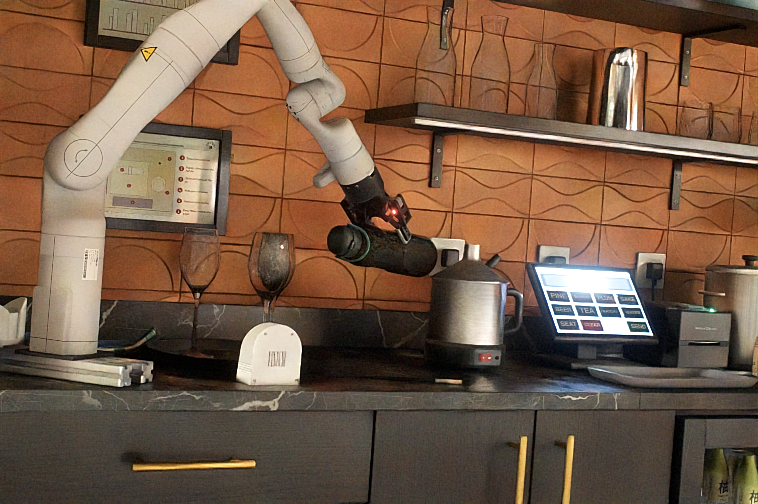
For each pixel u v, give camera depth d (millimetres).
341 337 2438
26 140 2158
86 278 1699
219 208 2302
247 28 2334
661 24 2703
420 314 2517
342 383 1866
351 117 2442
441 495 1886
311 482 1785
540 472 1968
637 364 2364
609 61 2537
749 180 2926
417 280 2528
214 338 2317
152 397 1650
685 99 2826
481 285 2168
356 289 2465
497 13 2585
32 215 2169
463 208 2570
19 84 2148
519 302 2282
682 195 2835
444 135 2524
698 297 2871
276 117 2370
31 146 2162
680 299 2847
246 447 1736
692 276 2860
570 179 2690
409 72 2497
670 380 2107
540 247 2650
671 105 2808
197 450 1703
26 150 2159
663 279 2808
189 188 2288
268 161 2367
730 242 2908
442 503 1887
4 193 2145
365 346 2463
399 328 2496
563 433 1985
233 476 1729
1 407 1560
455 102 2549
